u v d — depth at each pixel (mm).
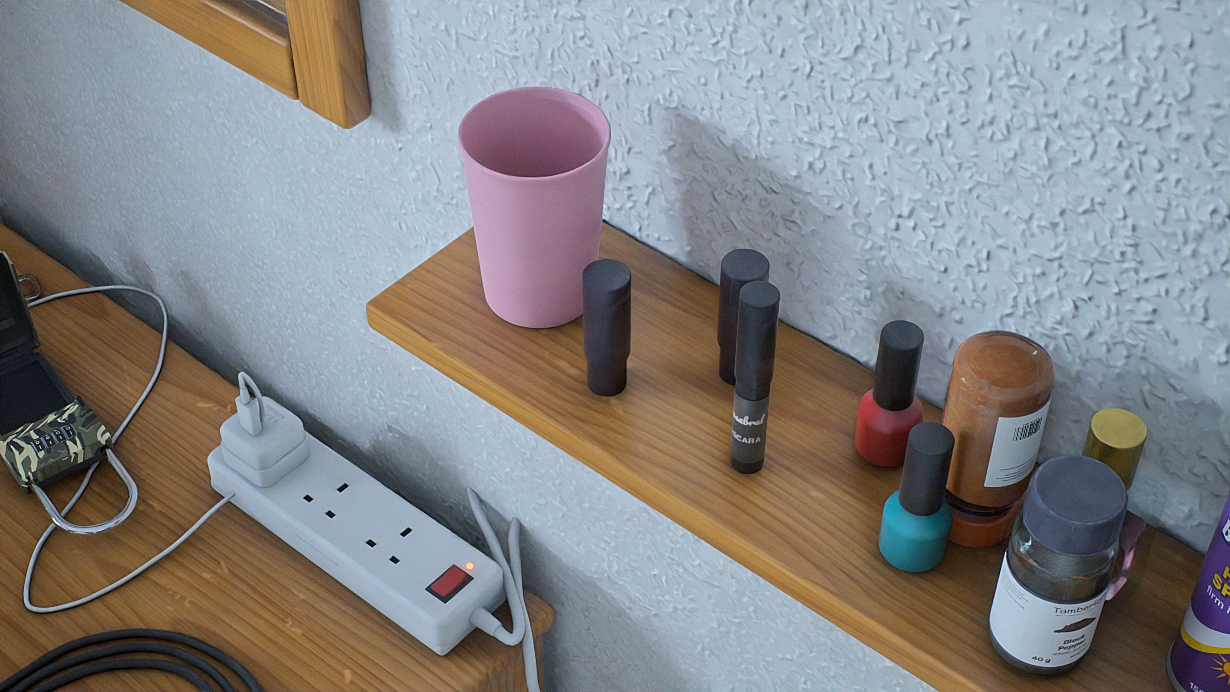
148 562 1236
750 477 846
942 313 846
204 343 1432
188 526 1265
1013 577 732
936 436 762
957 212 804
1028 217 777
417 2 990
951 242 817
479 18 960
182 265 1380
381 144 1094
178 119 1253
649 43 880
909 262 842
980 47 744
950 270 827
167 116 1262
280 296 1297
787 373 895
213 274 1351
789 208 878
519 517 1237
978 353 765
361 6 1028
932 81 772
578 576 1226
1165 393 780
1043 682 762
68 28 1291
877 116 805
